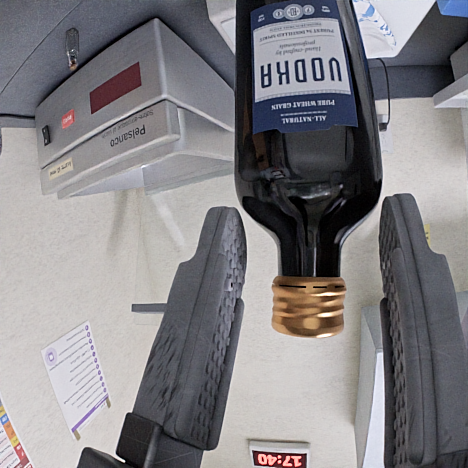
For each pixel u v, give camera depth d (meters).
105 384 0.841
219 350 0.082
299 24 0.087
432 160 0.700
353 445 1.008
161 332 0.074
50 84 0.452
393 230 0.069
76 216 0.796
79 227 0.807
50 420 0.597
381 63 0.658
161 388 0.063
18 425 0.492
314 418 1.049
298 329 0.089
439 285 0.051
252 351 1.083
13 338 0.533
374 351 0.661
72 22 0.307
